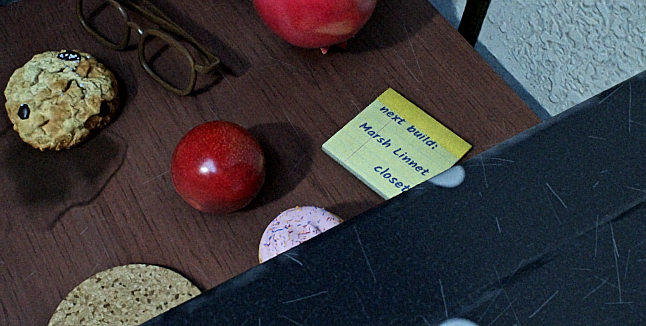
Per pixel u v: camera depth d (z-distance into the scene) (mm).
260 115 560
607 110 241
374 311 196
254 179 476
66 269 479
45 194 508
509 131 570
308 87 579
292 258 203
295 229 446
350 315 195
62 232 494
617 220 218
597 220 218
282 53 597
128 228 499
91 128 532
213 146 465
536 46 599
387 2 638
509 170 225
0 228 492
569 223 216
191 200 490
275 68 587
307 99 572
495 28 633
